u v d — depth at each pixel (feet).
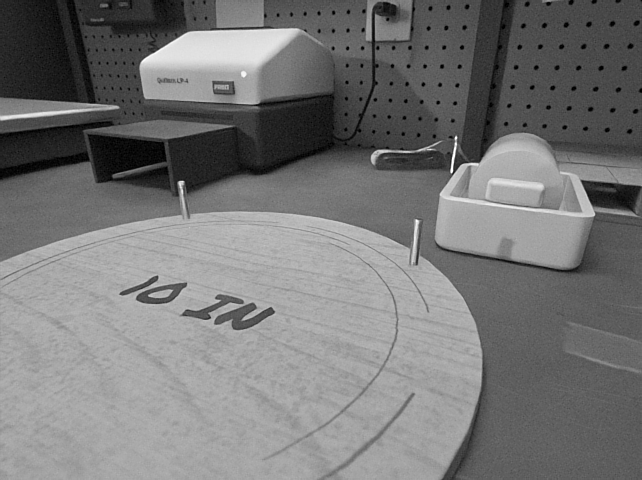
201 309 0.671
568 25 1.689
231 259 0.847
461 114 1.986
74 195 1.376
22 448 0.426
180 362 0.552
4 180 1.542
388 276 0.785
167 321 0.640
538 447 0.479
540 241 0.882
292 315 0.659
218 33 1.814
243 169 1.745
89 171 1.684
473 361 0.560
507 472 0.449
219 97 1.596
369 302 0.698
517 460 0.463
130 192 1.415
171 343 0.590
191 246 0.905
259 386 0.512
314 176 1.647
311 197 1.383
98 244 0.910
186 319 0.646
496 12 1.728
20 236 1.046
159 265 0.818
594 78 1.717
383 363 0.555
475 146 1.957
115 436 0.441
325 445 0.434
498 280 0.856
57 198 1.343
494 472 0.449
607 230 1.128
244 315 0.656
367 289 0.738
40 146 1.650
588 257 0.965
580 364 0.615
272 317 0.653
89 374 0.529
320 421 0.463
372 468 0.409
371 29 1.997
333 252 0.884
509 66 1.829
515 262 0.936
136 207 1.267
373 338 0.605
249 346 0.585
